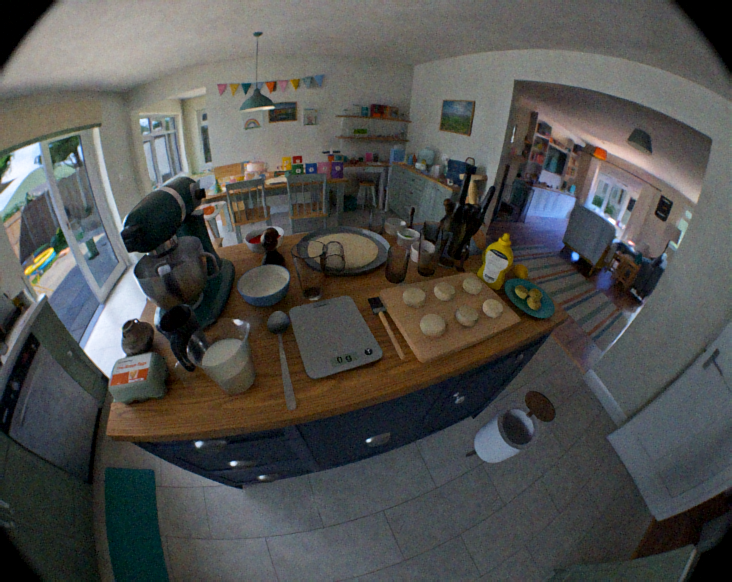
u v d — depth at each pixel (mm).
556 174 4756
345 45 1831
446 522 822
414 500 925
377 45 1804
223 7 616
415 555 696
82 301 1710
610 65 501
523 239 3450
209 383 434
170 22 518
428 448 1147
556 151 4120
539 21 554
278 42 1550
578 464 931
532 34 754
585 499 732
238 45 1391
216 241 2082
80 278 2054
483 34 1055
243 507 814
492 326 588
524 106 2941
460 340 548
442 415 855
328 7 918
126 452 817
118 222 1937
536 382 1456
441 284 672
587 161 4262
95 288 1597
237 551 621
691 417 380
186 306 443
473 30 1037
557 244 3563
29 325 403
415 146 3201
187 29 719
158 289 416
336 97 2632
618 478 743
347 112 2726
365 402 455
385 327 589
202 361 394
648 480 543
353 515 862
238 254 825
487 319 607
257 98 1640
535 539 645
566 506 743
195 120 3721
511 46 1094
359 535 782
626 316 2104
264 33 1249
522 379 1483
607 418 1131
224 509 779
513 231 3662
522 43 959
